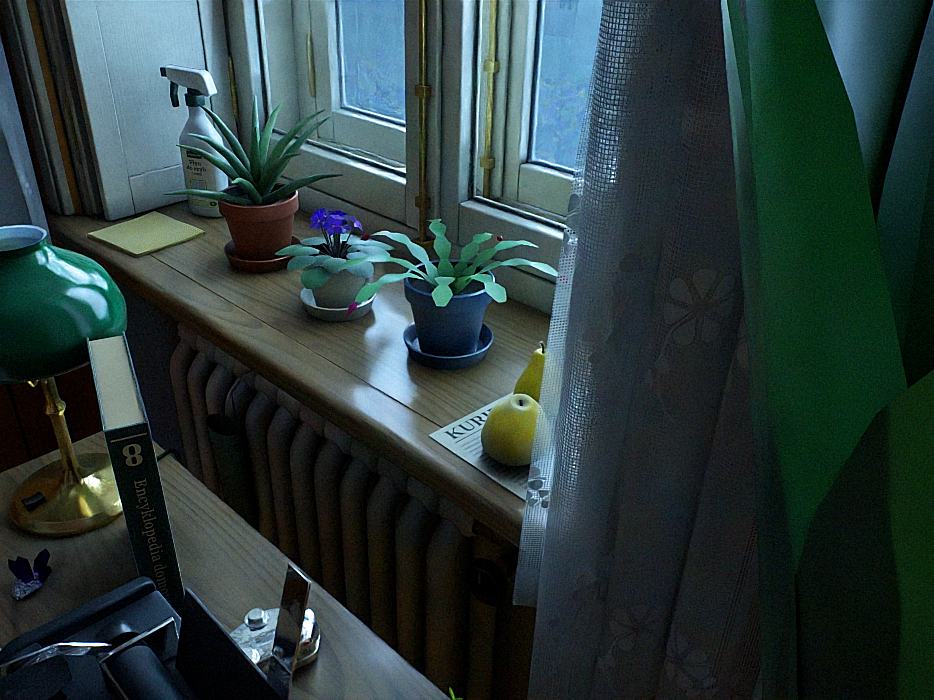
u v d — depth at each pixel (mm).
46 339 776
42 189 1526
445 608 1053
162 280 1223
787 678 151
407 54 1175
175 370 1401
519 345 1077
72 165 1417
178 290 1195
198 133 1390
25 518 911
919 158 183
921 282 194
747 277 138
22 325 765
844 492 109
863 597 110
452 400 955
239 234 1236
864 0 168
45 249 810
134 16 1336
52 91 1349
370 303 1138
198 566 874
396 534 1057
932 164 185
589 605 576
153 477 704
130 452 683
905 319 196
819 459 114
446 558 1009
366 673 760
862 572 109
